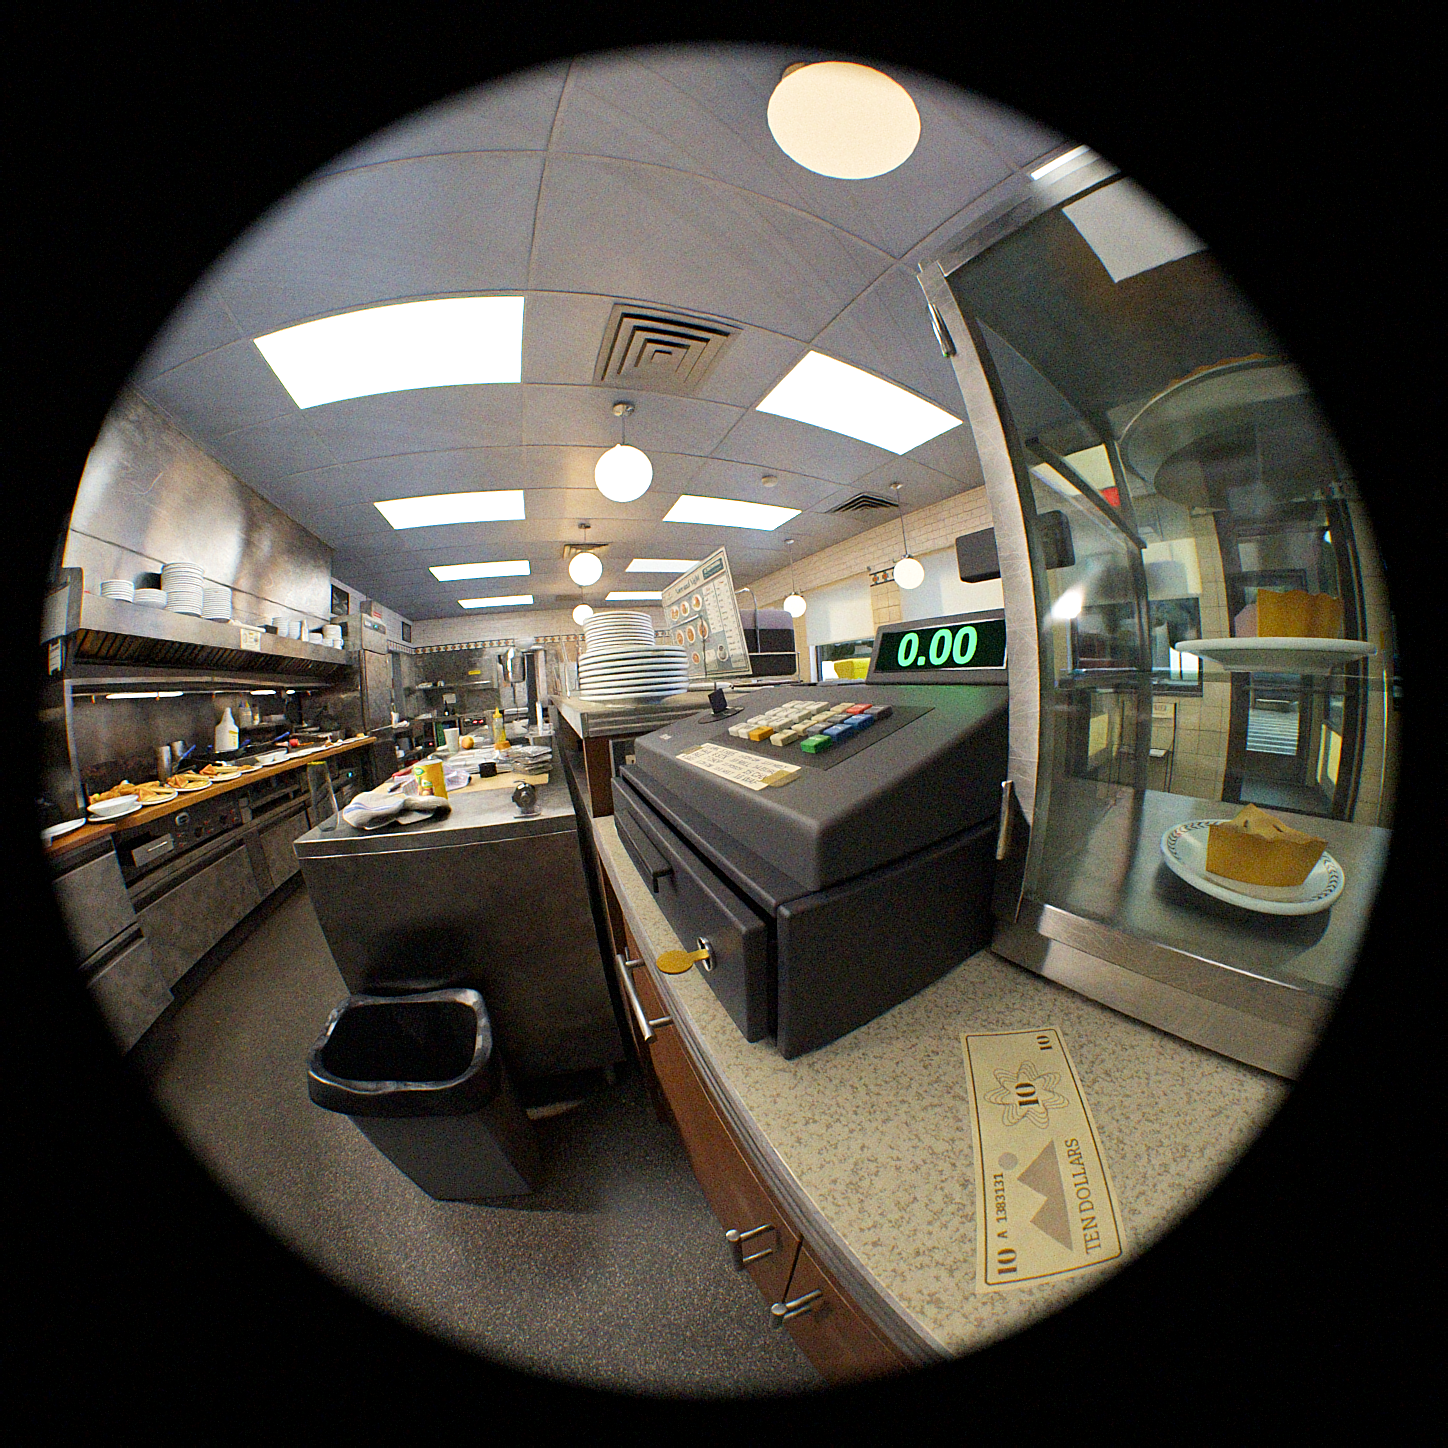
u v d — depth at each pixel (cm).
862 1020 20.1
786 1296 17.9
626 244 83.0
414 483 219.2
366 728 308.2
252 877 128.8
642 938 33.0
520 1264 31.5
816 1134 13.4
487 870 73.9
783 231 79.8
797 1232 15.5
